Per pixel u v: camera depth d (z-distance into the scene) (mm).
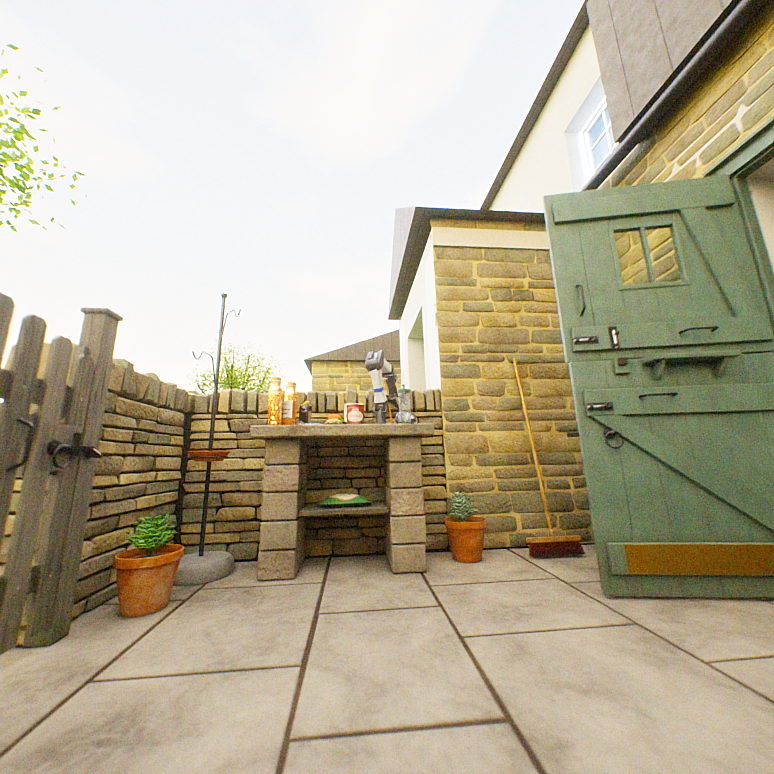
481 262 2745
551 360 2599
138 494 1741
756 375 1550
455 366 2518
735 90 1824
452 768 663
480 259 2744
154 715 821
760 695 852
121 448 1620
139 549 1541
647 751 691
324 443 2321
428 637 1152
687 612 1289
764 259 1682
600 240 1790
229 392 2340
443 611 1358
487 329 2610
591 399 1577
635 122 2293
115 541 1578
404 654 1054
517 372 2493
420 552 1824
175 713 826
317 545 2173
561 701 837
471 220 2812
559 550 2019
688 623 1206
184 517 2136
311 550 2166
